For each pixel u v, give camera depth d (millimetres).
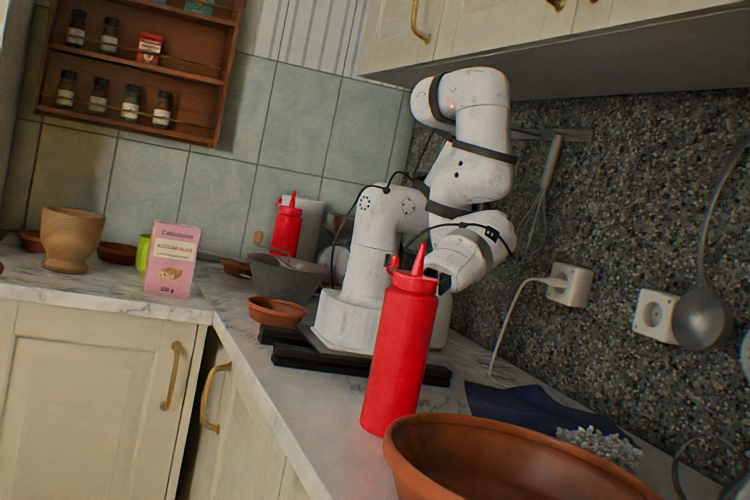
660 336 1089
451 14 1305
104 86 1919
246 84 2039
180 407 1491
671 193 1169
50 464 1439
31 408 1419
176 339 1473
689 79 1077
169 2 1958
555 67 1182
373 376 928
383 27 1639
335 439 883
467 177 1043
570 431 986
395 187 1222
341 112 2116
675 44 898
